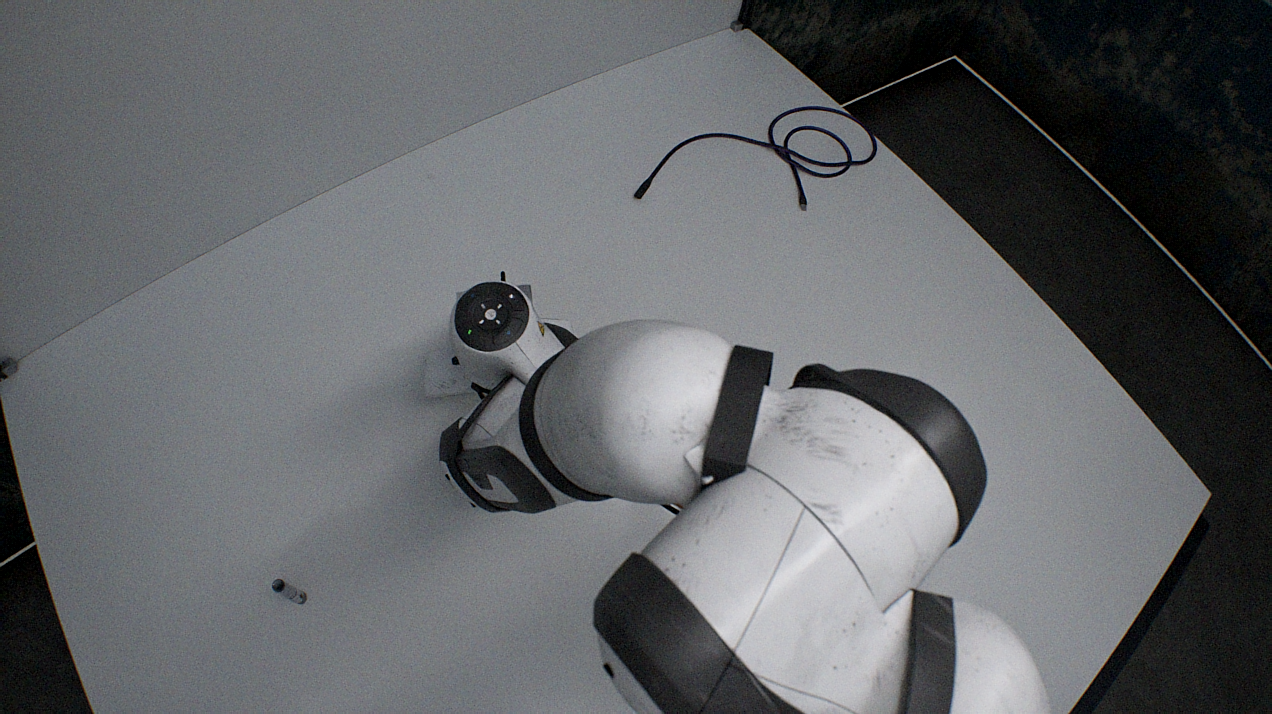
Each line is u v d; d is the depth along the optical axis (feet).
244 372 2.931
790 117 4.138
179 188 2.822
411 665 2.456
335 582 2.563
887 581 0.943
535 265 3.381
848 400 1.078
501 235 3.446
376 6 2.806
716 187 3.767
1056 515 3.055
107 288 2.914
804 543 0.926
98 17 2.012
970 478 1.012
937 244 3.784
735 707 0.871
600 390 1.137
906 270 3.656
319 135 3.160
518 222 3.497
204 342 2.975
